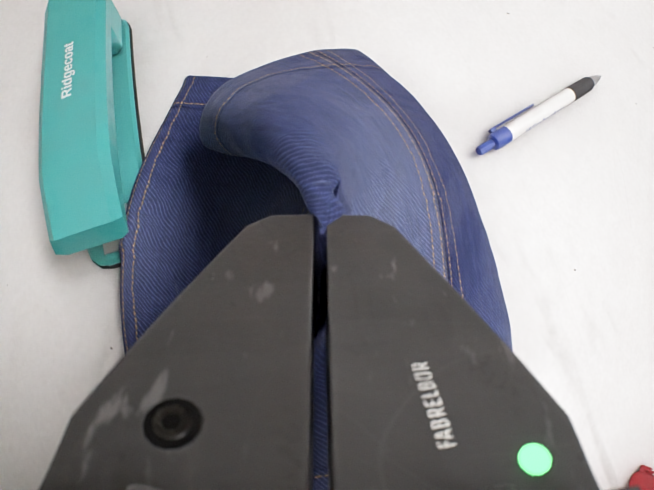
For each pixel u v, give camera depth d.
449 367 0.059
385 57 0.225
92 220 0.140
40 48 0.205
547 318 0.205
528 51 0.241
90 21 0.155
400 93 0.182
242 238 0.088
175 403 0.052
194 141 0.199
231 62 0.214
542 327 0.204
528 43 0.243
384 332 0.065
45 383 0.170
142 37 0.213
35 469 0.160
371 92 0.164
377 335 0.064
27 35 0.206
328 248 0.084
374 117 0.148
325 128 0.116
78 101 0.144
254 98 0.137
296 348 0.062
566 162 0.226
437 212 0.151
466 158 0.218
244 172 0.198
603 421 0.197
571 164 0.226
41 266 0.181
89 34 0.153
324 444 0.110
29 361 0.171
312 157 0.101
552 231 0.215
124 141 0.191
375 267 0.079
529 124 0.217
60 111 0.143
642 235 0.224
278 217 0.095
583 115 0.236
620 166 0.232
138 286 0.176
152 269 0.181
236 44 0.217
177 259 0.186
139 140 0.197
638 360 0.207
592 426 0.196
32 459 0.161
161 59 0.211
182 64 0.211
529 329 0.202
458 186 0.170
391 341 0.063
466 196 0.173
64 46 0.150
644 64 0.259
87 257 0.185
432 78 0.226
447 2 0.242
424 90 0.223
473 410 0.052
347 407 0.053
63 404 0.170
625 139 0.238
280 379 0.057
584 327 0.206
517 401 0.053
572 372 0.201
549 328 0.204
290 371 0.058
